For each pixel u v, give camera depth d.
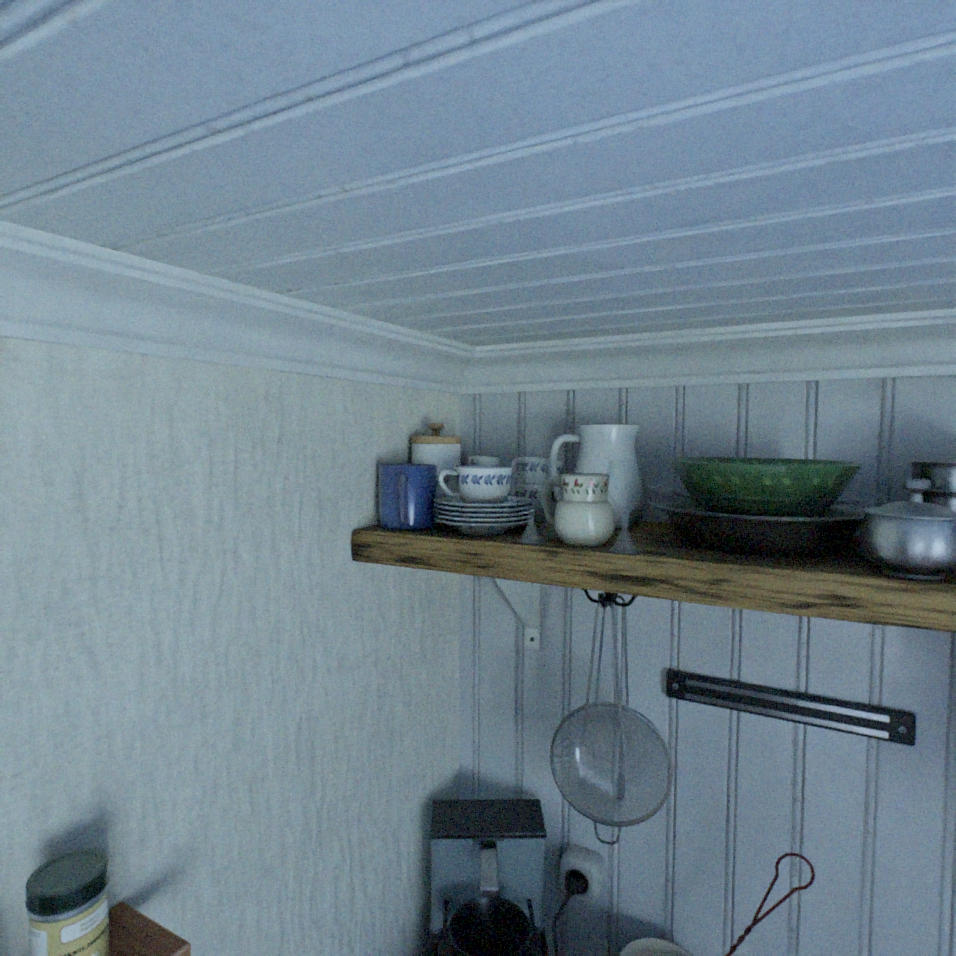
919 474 0.710
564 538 0.752
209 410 0.671
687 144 0.321
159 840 0.635
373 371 0.891
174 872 0.652
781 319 0.791
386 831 0.976
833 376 0.837
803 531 0.663
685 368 0.921
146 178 0.366
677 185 0.380
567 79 0.264
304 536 0.801
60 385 0.539
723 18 0.225
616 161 0.341
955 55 0.246
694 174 0.358
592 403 1.011
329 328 0.753
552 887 1.089
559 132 0.312
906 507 0.584
